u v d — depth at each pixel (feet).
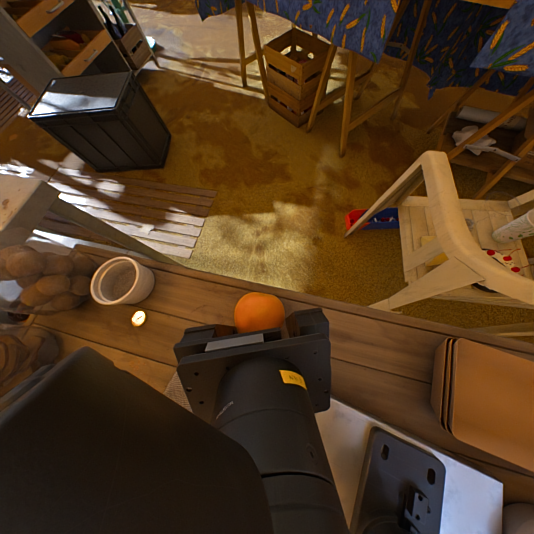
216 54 6.299
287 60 3.797
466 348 0.670
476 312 3.061
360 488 0.594
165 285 0.955
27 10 3.673
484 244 2.020
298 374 0.366
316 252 3.620
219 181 4.403
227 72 5.894
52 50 4.529
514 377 0.681
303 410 0.291
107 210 4.380
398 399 0.724
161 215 4.192
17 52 3.817
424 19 3.303
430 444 0.652
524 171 3.055
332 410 0.682
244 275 3.567
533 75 1.932
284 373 0.339
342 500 0.600
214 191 4.314
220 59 6.177
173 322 0.887
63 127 3.683
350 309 0.849
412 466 0.591
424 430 0.687
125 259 0.873
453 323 3.031
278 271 3.545
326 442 0.652
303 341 0.372
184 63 6.253
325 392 0.431
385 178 4.090
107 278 0.901
